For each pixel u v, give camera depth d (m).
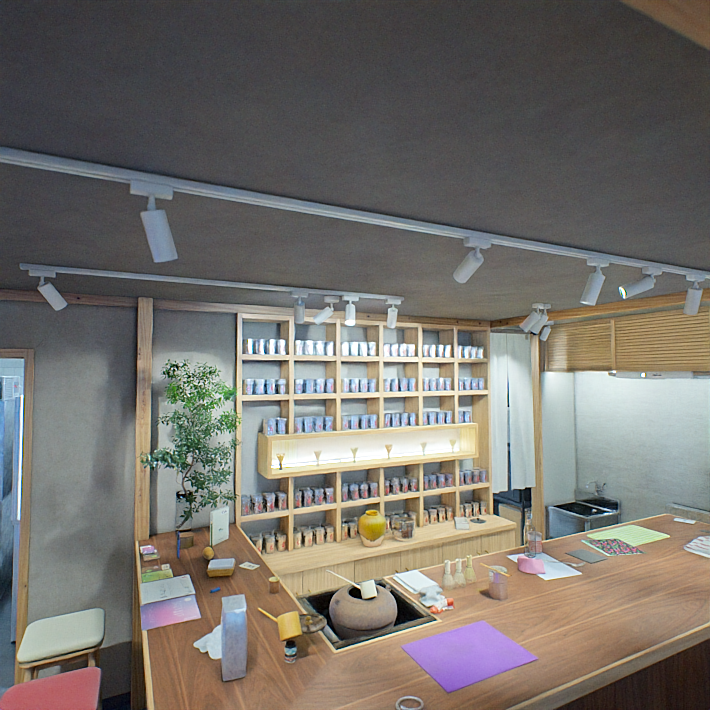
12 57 0.686
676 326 3.337
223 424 2.795
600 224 1.448
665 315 3.403
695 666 2.127
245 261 1.897
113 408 2.720
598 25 0.626
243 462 3.209
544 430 4.383
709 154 0.993
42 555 2.541
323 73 0.721
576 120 0.857
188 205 1.275
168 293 2.623
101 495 2.676
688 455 3.663
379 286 2.435
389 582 2.111
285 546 3.136
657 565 2.311
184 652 1.594
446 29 0.631
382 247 1.696
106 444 2.697
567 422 4.527
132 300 2.745
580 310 3.205
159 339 2.845
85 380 2.661
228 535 2.759
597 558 2.391
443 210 1.319
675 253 1.798
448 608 1.875
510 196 1.218
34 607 2.517
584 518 3.971
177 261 1.895
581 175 1.093
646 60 0.696
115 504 2.706
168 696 1.376
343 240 1.607
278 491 3.216
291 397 3.169
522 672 1.481
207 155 0.987
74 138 0.917
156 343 2.836
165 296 2.721
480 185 1.147
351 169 1.056
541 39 0.651
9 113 0.830
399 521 3.332
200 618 1.816
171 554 2.469
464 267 1.559
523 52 0.677
